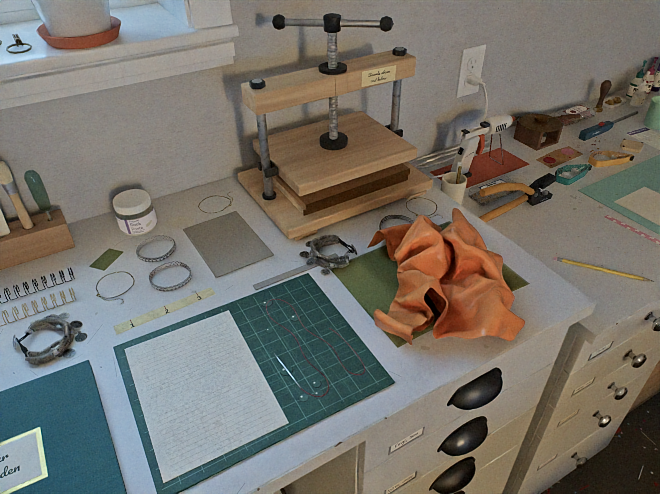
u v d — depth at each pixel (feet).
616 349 3.314
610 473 4.780
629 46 4.958
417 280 2.413
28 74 2.539
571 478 4.745
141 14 3.029
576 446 4.200
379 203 3.104
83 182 2.994
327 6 3.169
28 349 2.343
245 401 2.100
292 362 2.253
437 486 2.919
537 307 2.504
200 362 2.255
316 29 3.213
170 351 2.305
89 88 2.723
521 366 2.648
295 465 1.903
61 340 2.306
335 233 2.974
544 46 4.355
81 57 2.561
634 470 4.801
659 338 3.684
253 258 2.790
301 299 2.550
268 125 3.409
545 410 3.448
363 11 3.312
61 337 2.394
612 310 2.933
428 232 2.476
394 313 2.434
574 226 3.539
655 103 4.500
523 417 3.114
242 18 2.946
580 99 5.025
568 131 4.609
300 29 3.160
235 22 2.938
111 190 3.105
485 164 4.178
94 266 2.772
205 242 2.902
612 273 3.158
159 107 2.980
